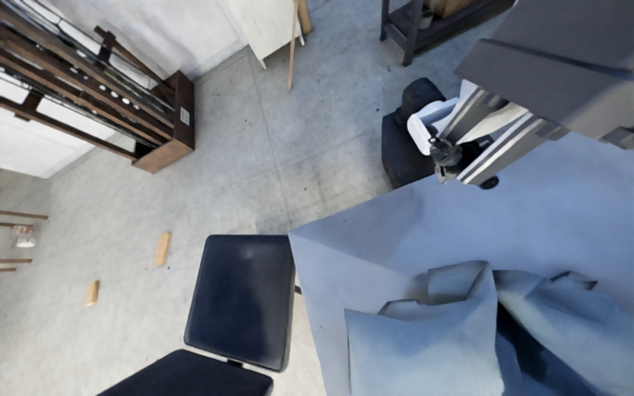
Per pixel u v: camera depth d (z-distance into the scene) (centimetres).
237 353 57.7
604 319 14.5
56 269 195.8
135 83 166.4
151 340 124.7
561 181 22.5
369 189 107.1
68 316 163.3
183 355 59.1
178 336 118.6
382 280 25.5
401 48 133.4
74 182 253.6
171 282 135.4
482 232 23.5
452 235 24.5
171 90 202.2
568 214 21.3
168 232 154.4
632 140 8.2
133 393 44.3
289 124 147.2
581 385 16.3
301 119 144.4
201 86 218.6
